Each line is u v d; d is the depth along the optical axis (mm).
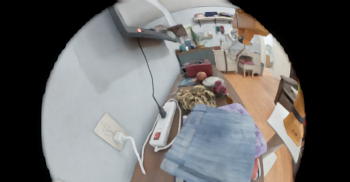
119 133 207
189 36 1419
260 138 110
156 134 266
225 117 172
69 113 75
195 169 125
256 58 856
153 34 192
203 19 748
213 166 115
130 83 266
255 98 898
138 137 309
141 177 217
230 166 100
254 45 712
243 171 80
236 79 1454
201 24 969
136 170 239
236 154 108
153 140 261
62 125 56
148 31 161
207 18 661
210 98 306
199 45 689
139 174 226
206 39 1365
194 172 124
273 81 866
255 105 828
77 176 68
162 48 483
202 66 481
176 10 630
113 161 193
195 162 134
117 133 208
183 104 306
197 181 111
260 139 109
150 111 387
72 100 80
